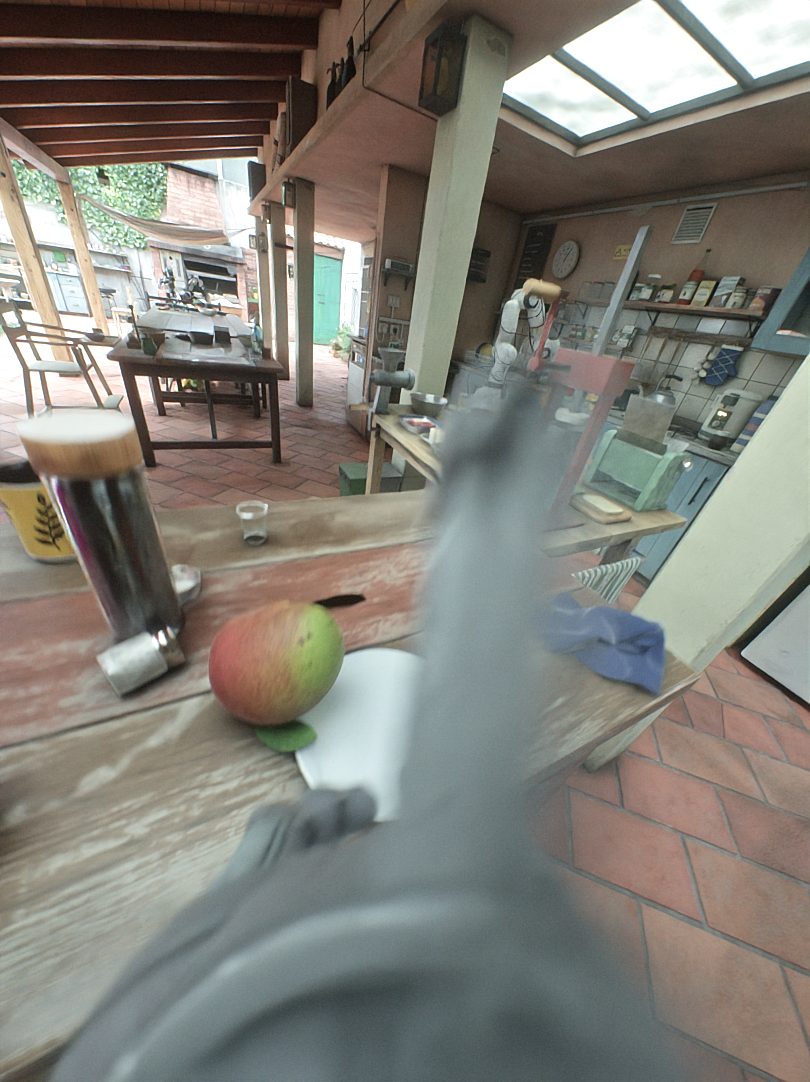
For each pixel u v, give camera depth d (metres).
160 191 8.086
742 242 2.071
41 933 0.215
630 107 1.701
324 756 0.319
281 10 2.656
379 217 3.014
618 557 1.229
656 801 1.211
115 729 0.318
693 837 1.137
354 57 2.252
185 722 0.332
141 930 0.223
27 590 0.430
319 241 9.125
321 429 4.017
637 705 0.427
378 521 0.697
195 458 2.900
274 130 4.509
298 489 2.722
